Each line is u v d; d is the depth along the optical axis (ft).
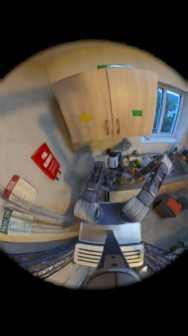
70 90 1.306
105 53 0.815
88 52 0.807
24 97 0.937
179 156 2.995
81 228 1.494
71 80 1.110
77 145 3.770
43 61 0.752
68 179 3.115
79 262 0.786
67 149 3.227
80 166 4.754
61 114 2.608
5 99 0.531
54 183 2.190
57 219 1.963
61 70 1.281
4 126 0.705
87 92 1.357
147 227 3.268
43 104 1.616
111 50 0.694
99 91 1.327
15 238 0.563
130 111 1.609
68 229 2.391
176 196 3.782
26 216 1.001
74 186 3.619
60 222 2.062
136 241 1.032
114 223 1.369
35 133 1.512
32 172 1.426
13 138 0.942
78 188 4.090
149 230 3.082
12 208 0.781
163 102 1.998
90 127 2.075
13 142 0.952
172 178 2.372
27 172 1.288
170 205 2.565
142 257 0.639
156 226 3.076
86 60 1.059
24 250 0.569
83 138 2.363
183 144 2.751
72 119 1.904
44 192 1.715
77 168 4.236
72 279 0.707
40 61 0.690
